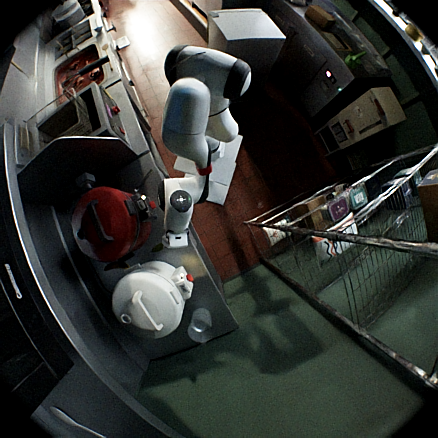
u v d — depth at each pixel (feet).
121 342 2.308
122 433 0.692
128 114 2.564
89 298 2.253
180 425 1.235
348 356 1.323
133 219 1.859
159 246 2.554
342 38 2.864
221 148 3.130
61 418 0.602
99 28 2.260
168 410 1.494
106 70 2.468
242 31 2.677
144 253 2.644
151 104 5.250
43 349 0.498
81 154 1.683
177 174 5.391
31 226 1.662
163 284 1.883
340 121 4.247
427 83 2.145
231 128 2.024
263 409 1.203
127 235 1.801
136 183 2.612
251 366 1.893
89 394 0.674
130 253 2.080
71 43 2.339
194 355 2.553
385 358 1.013
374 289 1.957
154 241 2.654
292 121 5.682
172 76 1.029
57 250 2.031
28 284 0.640
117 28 4.917
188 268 2.706
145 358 2.583
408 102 3.076
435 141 2.818
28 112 1.870
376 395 0.752
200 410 1.416
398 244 0.750
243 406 1.324
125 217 1.785
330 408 0.898
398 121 2.801
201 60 0.936
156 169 2.635
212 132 2.073
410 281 1.522
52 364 0.492
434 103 2.278
